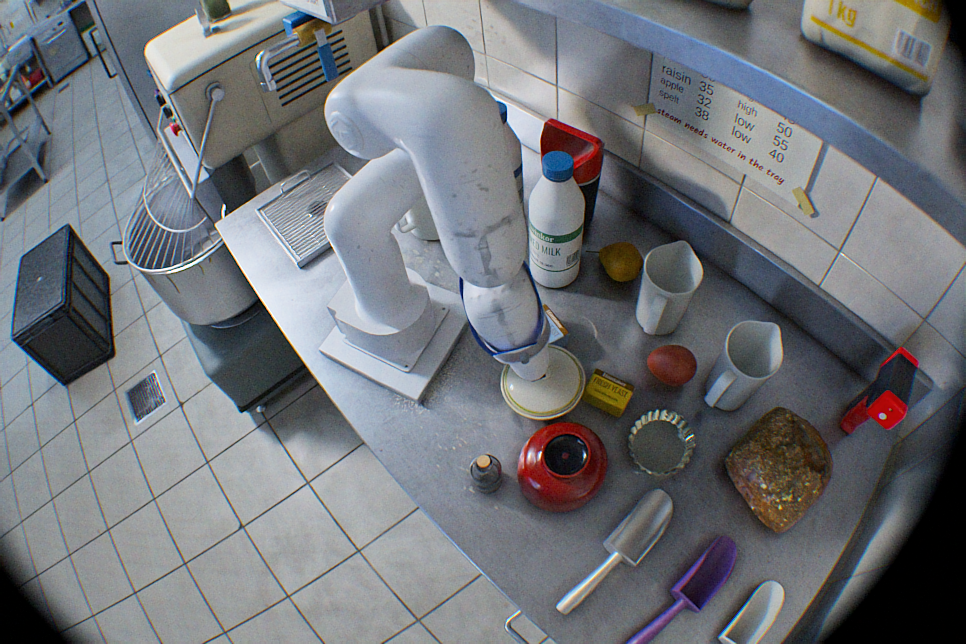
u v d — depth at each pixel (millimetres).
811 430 505
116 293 2218
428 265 899
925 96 200
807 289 641
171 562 1294
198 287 1285
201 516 1427
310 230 978
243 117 1123
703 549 500
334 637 1127
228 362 1453
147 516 1418
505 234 436
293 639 1119
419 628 1139
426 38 452
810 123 217
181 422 1697
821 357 640
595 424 660
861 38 203
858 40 205
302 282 911
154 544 1339
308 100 1219
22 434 1655
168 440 1644
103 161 3180
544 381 642
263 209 1043
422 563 1290
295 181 1115
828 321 625
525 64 961
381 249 620
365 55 1258
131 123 3499
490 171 393
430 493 627
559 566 530
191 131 1056
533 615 488
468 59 475
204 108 1040
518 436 668
